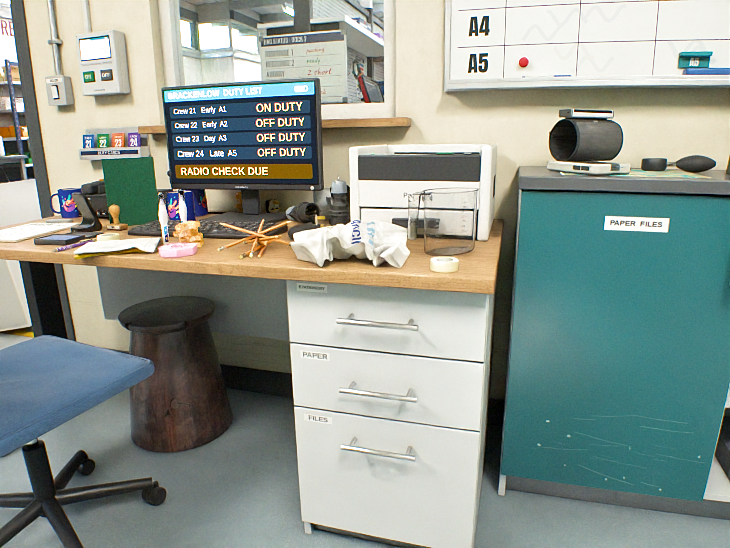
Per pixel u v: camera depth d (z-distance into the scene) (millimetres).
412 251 1146
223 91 1502
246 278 1748
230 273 1066
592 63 1378
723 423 1425
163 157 1865
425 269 990
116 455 1604
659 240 1103
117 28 1780
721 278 1085
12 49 5604
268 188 1545
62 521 1170
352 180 1294
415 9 1486
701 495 1224
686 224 1078
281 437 1706
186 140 1581
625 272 1141
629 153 1426
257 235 1167
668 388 1180
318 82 1420
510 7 1399
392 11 1548
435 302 998
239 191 1812
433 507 1127
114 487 1315
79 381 1124
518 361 1269
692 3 1270
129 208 1545
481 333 988
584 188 1109
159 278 1856
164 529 1291
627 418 1228
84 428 1756
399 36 1520
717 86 1279
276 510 1363
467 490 1090
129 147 1834
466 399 1034
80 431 1737
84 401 1070
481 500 1390
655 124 1387
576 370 1233
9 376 1156
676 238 1091
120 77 1776
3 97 5301
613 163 1170
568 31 1374
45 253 1205
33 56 1916
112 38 1728
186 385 1605
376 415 1105
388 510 1165
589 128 1209
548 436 1299
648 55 1333
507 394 1302
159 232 1367
